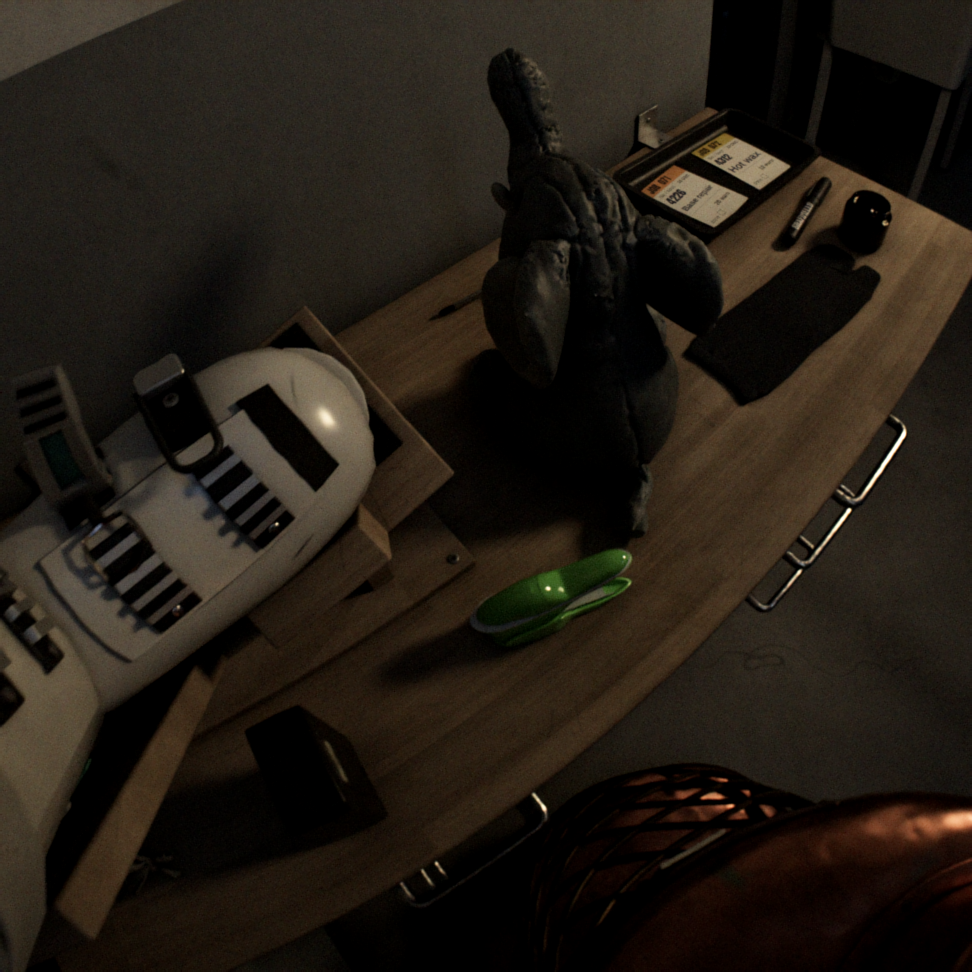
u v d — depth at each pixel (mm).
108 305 506
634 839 653
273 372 304
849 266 553
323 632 396
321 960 578
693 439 465
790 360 491
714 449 453
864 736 766
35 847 96
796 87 2026
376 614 401
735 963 152
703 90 841
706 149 747
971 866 137
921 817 172
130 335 530
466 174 657
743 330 530
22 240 441
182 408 273
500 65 447
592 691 339
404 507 358
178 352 566
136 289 514
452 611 403
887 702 795
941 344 1352
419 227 656
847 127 2174
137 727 254
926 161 1536
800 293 542
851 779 716
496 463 491
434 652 382
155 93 449
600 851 652
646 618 367
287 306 610
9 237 434
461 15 561
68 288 479
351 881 270
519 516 451
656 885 211
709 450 453
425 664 377
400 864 275
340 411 304
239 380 298
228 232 537
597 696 335
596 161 770
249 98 491
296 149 536
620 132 772
